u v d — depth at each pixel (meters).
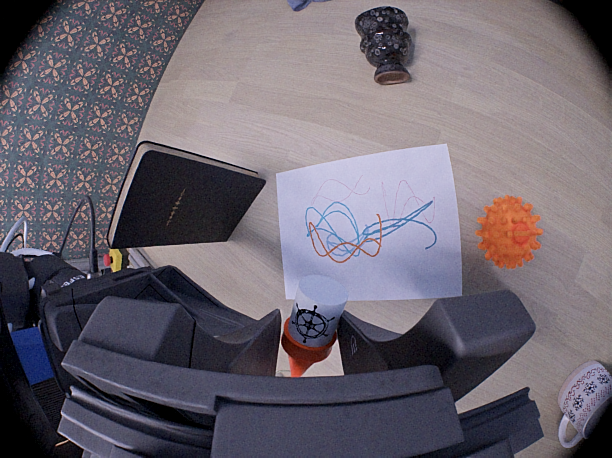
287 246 0.402
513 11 0.203
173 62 0.571
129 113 0.568
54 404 1.235
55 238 0.492
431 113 0.298
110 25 0.353
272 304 0.420
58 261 0.131
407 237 0.322
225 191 0.354
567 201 0.213
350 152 0.354
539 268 0.237
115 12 0.338
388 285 0.335
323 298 0.117
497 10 0.218
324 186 0.373
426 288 0.312
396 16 0.236
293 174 0.395
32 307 0.104
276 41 0.407
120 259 0.626
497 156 0.261
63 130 0.404
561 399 0.185
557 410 0.193
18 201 0.345
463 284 0.289
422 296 0.314
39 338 0.069
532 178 0.239
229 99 0.458
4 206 0.305
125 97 0.528
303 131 0.386
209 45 0.497
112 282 0.107
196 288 0.154
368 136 0.341
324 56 0.364
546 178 0.228
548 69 0.199
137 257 0.561
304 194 0.387
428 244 0.310
